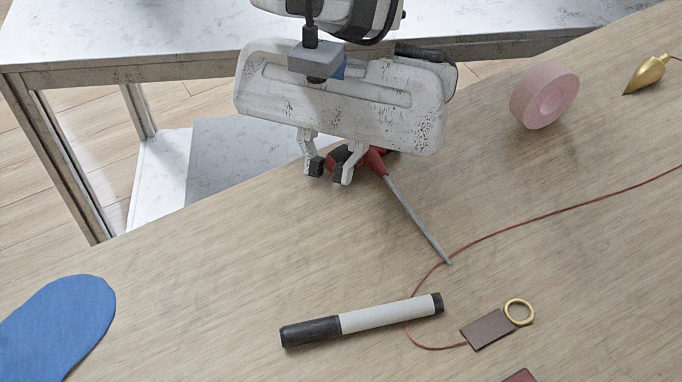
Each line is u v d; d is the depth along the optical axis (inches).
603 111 27.30
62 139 43.11
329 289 22.36
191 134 66.17
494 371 20.37
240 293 22.36
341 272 22.77
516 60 80.75
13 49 37.72
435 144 22.47
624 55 29.46
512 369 20.39
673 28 30.56
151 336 21.45
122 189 69.62
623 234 23.43
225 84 79.52
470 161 25.78
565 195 24.60
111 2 40.31
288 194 25.01
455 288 22.25
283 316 21.77
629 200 24.37
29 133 41.14
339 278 22.62
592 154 25.83
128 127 75.40
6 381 20.52
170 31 38.34
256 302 22.13
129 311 22.05
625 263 22.67
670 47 29.72
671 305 21.61
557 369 20.35
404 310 21.07
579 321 21.35
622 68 28.92
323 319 20.89
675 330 21.05
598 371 20.27
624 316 21.41
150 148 65.12
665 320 21.28
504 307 21.60
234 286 22.54
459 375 20.32
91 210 47.48
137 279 22.83
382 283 22.45
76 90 79.61
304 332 20.64
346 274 22.71
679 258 22.73
